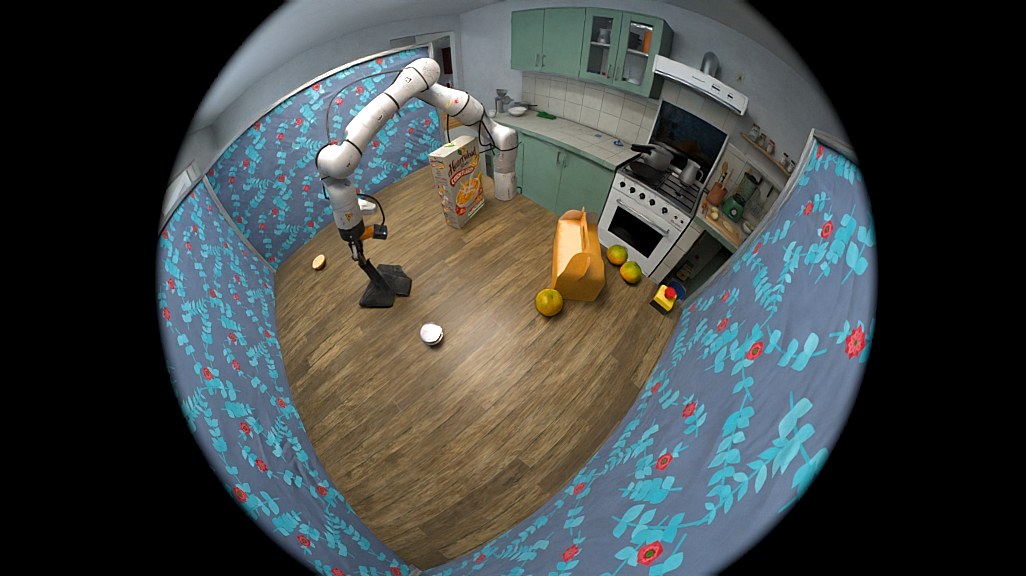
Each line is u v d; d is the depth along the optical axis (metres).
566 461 0.415
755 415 0.113
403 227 0.859
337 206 0.380
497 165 0.811
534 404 0.504
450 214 0.797
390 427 0.442
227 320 0.252
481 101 2.404
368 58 0.477
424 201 0.959
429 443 0.431
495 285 0.704
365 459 0.371
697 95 0.830
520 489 0.372
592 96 1.466
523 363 0.567
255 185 0.429
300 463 0.239
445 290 0.690
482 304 0.665
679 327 0.583
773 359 0.136
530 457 0.424
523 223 0.869
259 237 0.562
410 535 0.245
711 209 1.032
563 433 0.459
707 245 1.518
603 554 0.099
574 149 1.403
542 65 1.250
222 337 0.202
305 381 0.466
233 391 0.160
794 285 0.144
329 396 0.458
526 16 0.928
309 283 0.688
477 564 0.172
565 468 0.403
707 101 0.802
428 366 0.551
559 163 1.638
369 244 0.806
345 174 0.332
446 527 0.285
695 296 0.585
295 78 0.734
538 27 0.982
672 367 0.446
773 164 0.647
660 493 0.151
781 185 0.665
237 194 0.353
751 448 0.084
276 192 0.551
